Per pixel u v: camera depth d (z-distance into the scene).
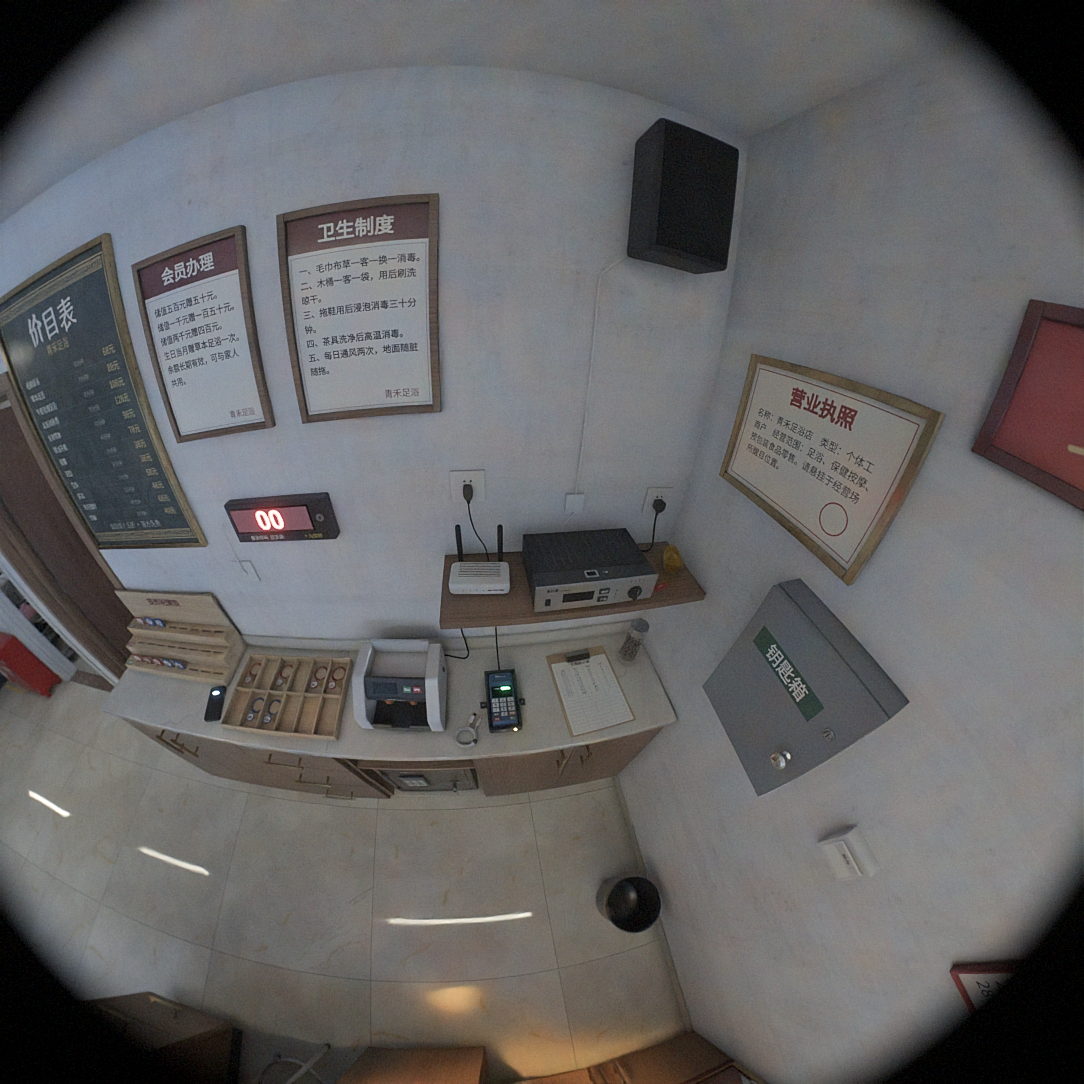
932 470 0.260
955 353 0.200
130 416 0.480
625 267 0.561
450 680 1.018
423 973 0.596
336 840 1.010
